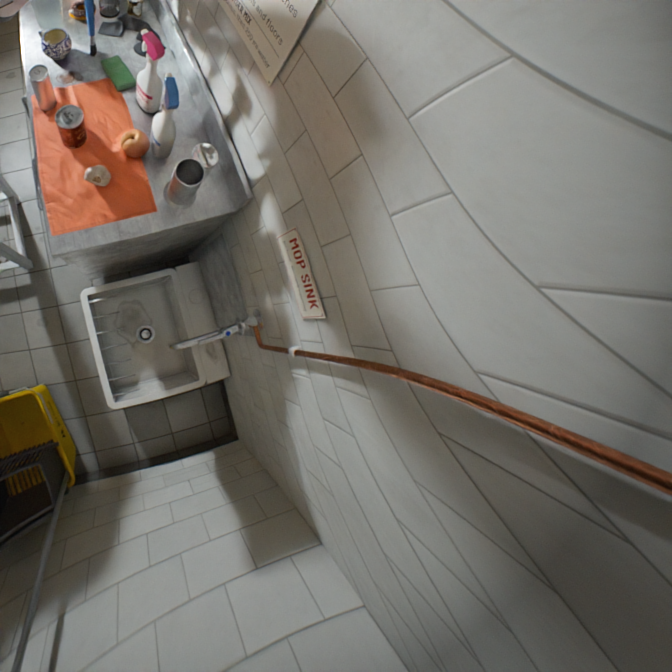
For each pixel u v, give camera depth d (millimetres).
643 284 224
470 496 367
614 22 209
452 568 428
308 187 583
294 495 831
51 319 1622
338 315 534
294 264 666
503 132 250
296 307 692
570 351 257
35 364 1530
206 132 993
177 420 1431
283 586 694
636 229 219
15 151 1974
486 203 270
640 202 215
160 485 1097
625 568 290
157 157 948
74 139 914
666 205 210
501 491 338
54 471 1002
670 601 279
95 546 888
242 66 722
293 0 465
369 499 529
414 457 415
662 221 212
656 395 238
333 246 532
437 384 328
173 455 1323
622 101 211
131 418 1435
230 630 657
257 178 785
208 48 875
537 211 246
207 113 947
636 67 206
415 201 341
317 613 655
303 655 618
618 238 224
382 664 604
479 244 282
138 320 1603
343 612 653
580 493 289
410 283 365
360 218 451
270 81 612
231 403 1337
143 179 932
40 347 1565
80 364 1539
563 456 287
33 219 1819
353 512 585
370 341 451
